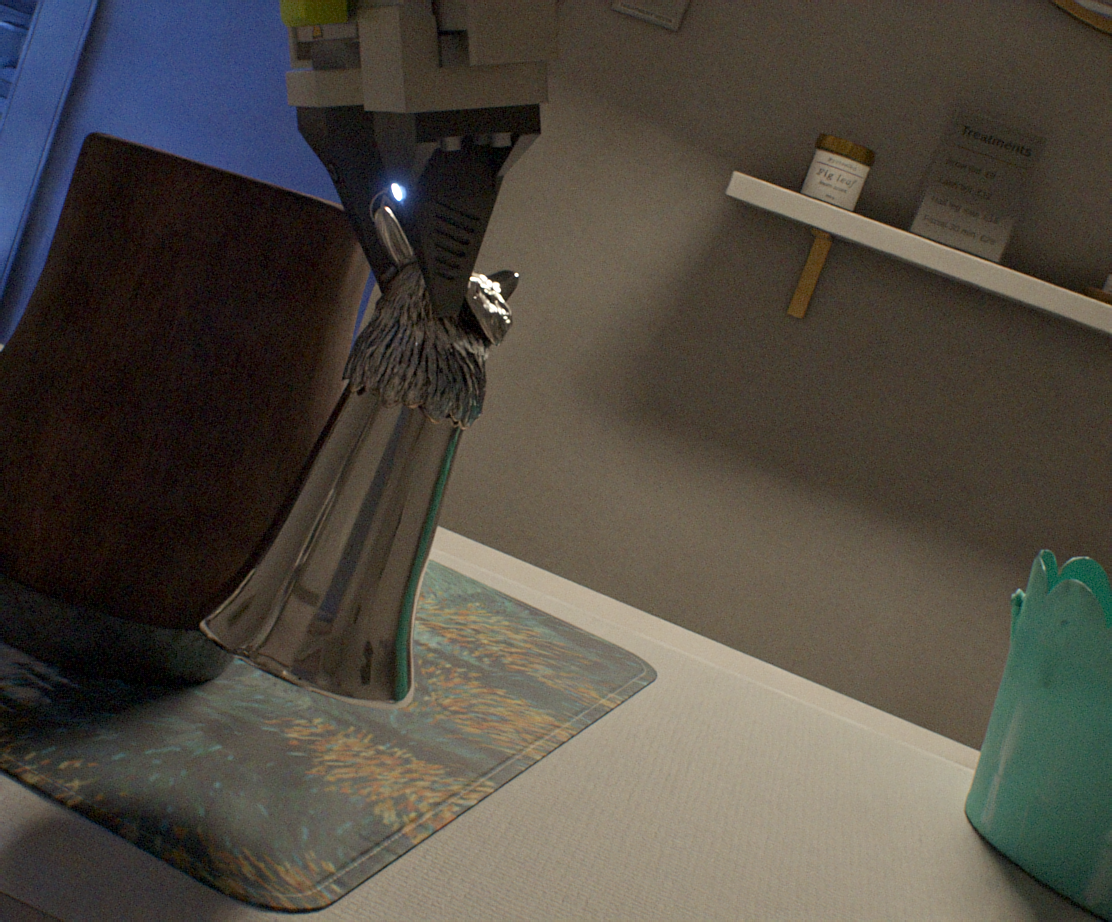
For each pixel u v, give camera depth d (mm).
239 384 553
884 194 1920
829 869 643
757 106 1947
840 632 1951
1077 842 705
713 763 719
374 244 521
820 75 1930
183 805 497
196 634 576
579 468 2012
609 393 2000
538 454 2023
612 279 1994
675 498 1988
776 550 1964
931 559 1924
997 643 1912
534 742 660
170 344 546
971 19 1890
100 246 555
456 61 427
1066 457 1887
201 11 3264
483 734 648
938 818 757
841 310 1936
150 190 548
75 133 3334
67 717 528
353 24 499
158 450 545
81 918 419
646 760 691
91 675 568
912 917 625
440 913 491
